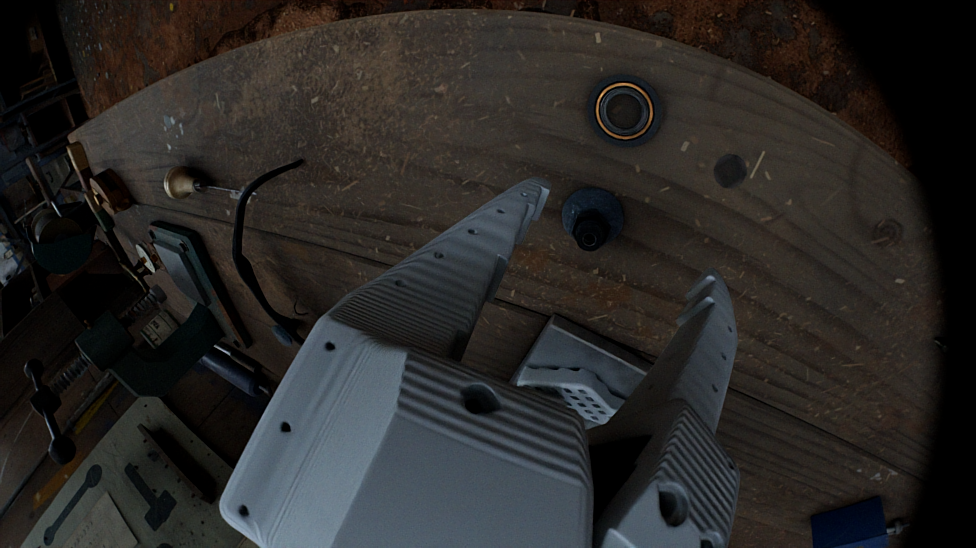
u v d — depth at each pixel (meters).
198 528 0.560
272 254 0.328
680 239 0.139
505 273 0.212
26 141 1.502
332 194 0.231
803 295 0.111
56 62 1.370
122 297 1.156
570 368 0.223
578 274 0.186
